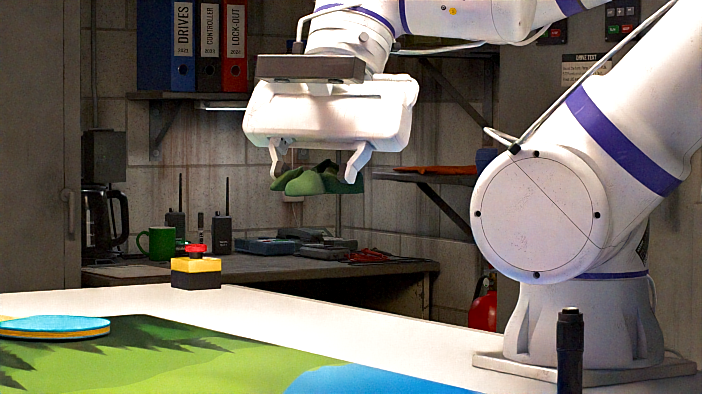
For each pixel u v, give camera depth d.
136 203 4.779
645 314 1.947
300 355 2.101
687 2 1.726
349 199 5.120
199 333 2.301
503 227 1.757
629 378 1.909
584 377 1.868
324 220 5.144
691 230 3.360
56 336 2.202
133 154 4.766
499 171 1.755
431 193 4.404
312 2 5.080
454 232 4.651
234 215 4.963
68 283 4.154
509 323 1.992
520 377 1.945
